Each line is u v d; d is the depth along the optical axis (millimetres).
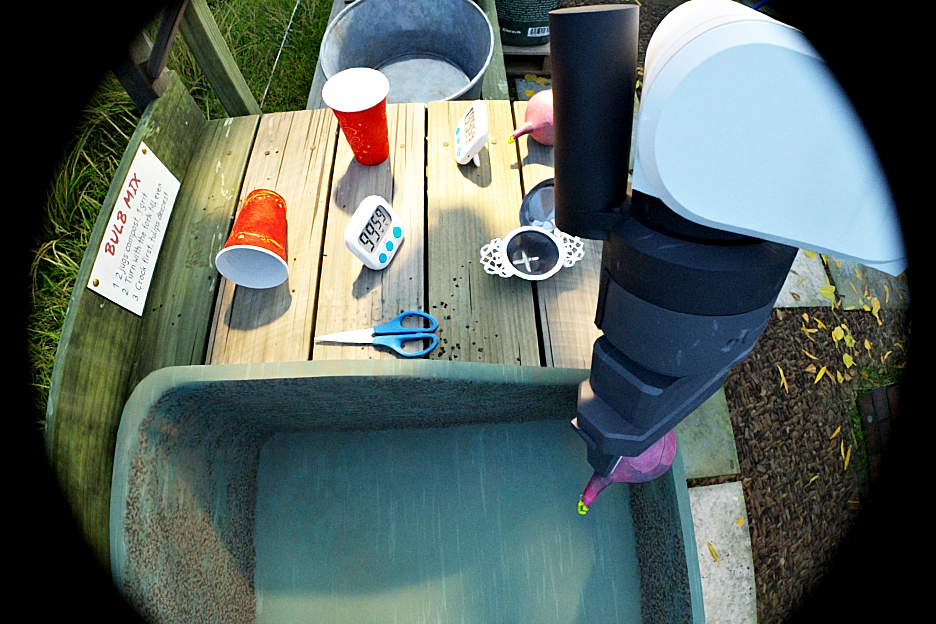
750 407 1244
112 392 393
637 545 359
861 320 1363
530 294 466
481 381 296
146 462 251
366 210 432
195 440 301
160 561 245
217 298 462
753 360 1304
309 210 507
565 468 392
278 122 567
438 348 441
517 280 472
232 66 612
